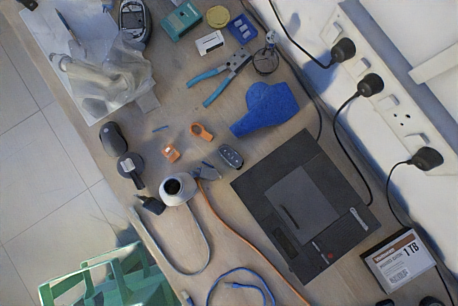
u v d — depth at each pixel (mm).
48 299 933
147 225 616
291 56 656
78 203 1418
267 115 611
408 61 363
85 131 644
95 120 646
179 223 616
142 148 637
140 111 648
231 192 622
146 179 629
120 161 620
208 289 598
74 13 679
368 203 589
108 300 1012
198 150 635
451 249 541
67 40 671
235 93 650
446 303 588
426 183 486
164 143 638
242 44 656
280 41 660
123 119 646
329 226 560
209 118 644
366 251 598
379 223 559
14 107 1485
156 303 927
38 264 1383
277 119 616
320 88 623
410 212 597
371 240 606
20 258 1388
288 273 600
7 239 1400
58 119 1473
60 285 1008
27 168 1444
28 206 1420
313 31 514
